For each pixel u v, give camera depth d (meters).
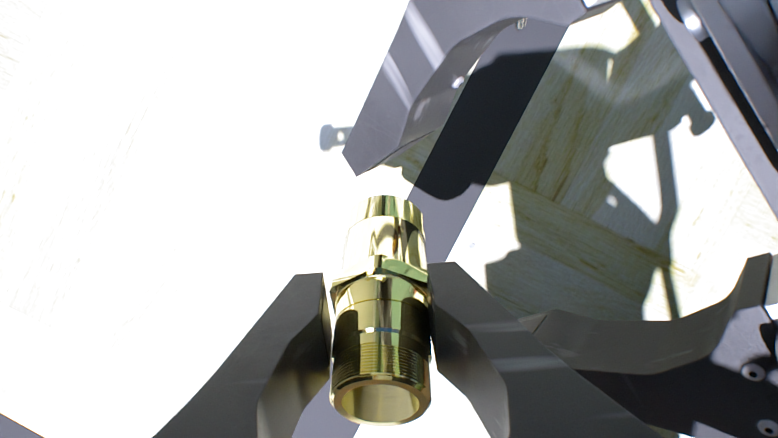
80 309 0.287
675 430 0.126
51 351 0.289
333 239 0.279
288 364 0.134
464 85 0.274
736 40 0.080
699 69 0.101
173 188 0.283
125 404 0.287
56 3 0.285
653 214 0.270
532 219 0.273
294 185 0.280
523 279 0.274
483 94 0.273
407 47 0.129
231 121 0.281
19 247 0.288
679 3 0.086
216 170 0.282
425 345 0.154
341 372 0.146
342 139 0.278
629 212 0.270
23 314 0.289
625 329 0.146
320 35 0.277
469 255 0.275
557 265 0.273
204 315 0.284
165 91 0.282
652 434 0.101
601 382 0.133
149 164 0.284
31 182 0.287
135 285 0.285
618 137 0.270
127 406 0.287
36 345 0.289
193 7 0.281
